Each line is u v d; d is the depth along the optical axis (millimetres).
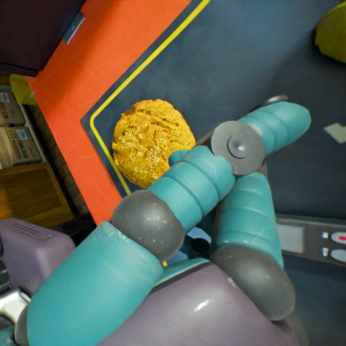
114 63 184
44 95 274
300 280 109
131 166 172
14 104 1802
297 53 95
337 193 94
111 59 185
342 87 88
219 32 116
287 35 97
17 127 1704
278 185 109
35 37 208
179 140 140
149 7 146
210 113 132
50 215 1416
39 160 1671
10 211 1242
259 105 52
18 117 1757
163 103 147
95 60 199
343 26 77
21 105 1823
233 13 110
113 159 206
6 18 173
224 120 126
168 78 149
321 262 102
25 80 1848
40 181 1515
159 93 157
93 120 216
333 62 89
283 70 99
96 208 239
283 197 108
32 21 188
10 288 407
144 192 51
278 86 102
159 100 151
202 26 122
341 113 89
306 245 98
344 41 79
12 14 172
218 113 128
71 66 226
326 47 85
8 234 354
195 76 133
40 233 330
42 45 224
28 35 202
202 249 99
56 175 1722
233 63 114
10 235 347
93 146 225
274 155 108
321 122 94
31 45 216
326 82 91
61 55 235
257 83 108
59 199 1545
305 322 112
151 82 160
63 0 180
